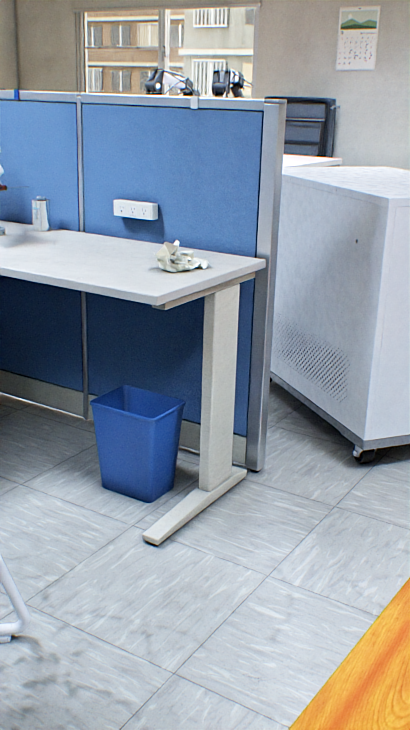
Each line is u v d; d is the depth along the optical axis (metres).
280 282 3.095
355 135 5.766
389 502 2.500
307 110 5.682
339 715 1.187
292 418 3.125
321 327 2.819
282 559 2.175
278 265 3.097
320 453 2.827
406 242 2.426
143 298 1.946
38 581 2.045
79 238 2.627
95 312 2.843
